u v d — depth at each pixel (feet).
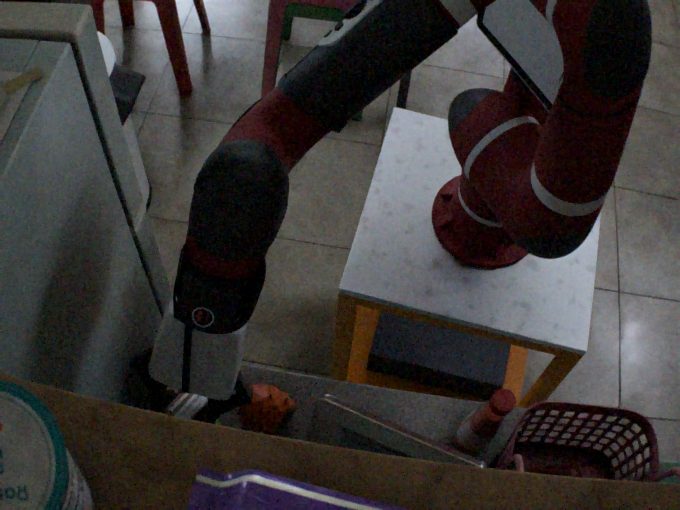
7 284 2.182
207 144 7.926
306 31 8.875
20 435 1.102
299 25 8.927
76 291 2.793
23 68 2.296
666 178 7.967
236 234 2.380
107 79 2.757
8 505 1.039
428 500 1.419
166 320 2.631
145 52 8.624
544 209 3.065
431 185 4.762
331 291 7.082
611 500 1.418
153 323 3.974
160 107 8.178
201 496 1.142
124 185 3.179
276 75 7.784
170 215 7.448
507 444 3.367
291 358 6.716
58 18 2.411
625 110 2.448
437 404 3.809
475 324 4.275
